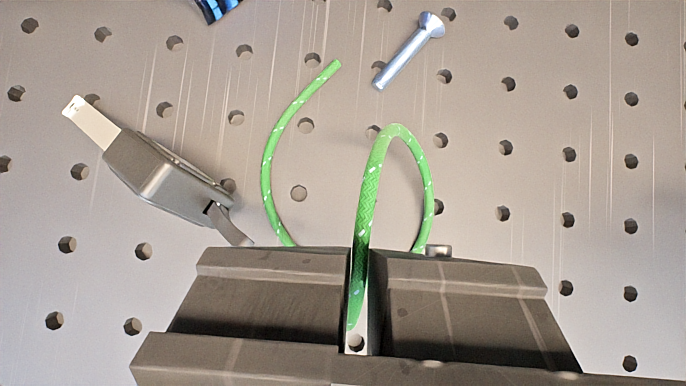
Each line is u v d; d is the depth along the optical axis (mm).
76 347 246
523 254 275
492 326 53
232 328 53
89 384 244
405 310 56
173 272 255
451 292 59
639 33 301
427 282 58
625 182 287
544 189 281
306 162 270
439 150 278
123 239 255
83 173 269
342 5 284
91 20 269
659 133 293
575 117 289
